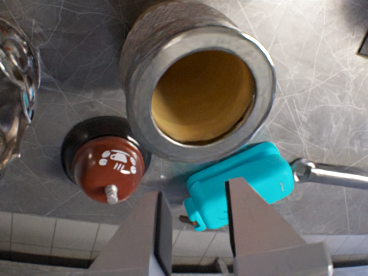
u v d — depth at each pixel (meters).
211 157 0.242
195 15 0.213
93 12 0.273
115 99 0.319
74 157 0.317
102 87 0.310
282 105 0.367
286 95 0.362
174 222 0.421
